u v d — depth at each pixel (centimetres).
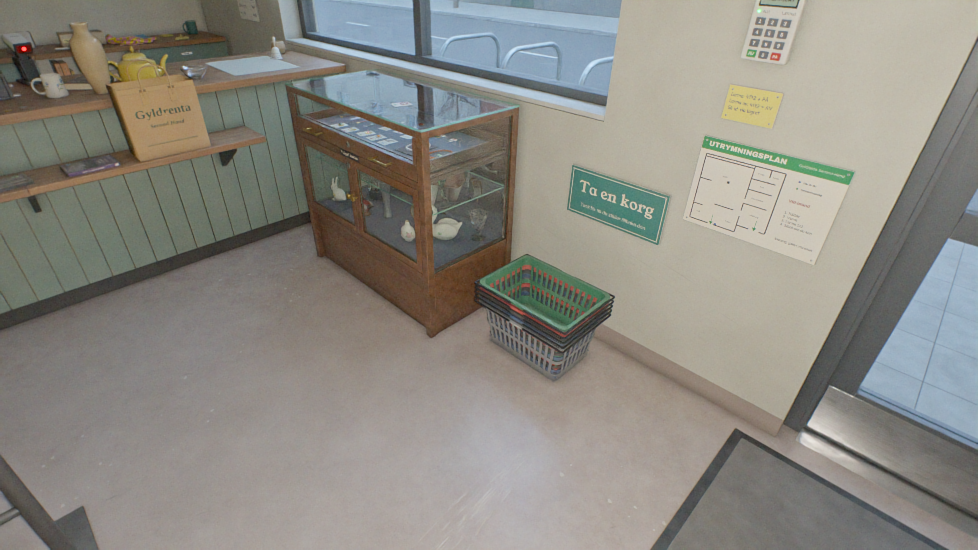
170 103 211.7
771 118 141.0
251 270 266.3
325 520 149.8
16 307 218.3
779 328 162.6
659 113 164.2
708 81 149.6
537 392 195.6
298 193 295.9
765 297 162.1
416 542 144.8
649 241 184.5
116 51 334.8
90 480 159.2
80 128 209.9
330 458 168.4
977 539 147.1
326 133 219.3
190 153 222.7
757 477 164.0
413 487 159.8
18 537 143.0
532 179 215.4
